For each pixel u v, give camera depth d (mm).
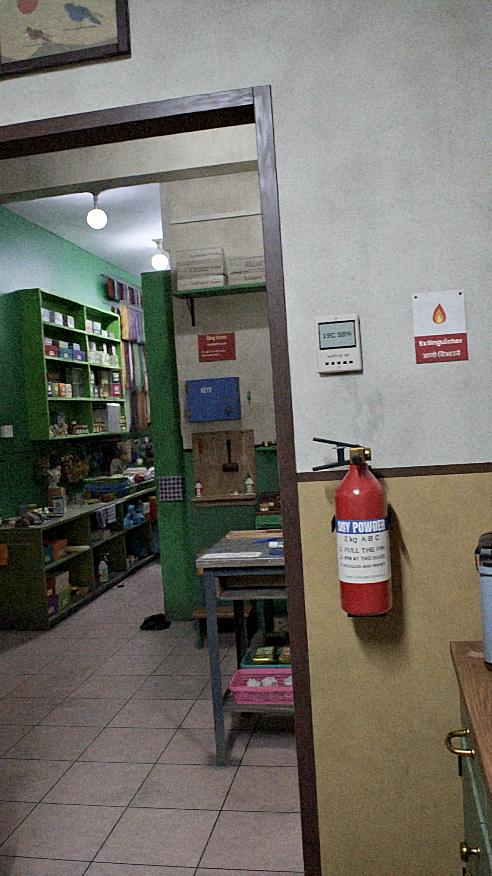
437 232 1612
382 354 1643
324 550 1682
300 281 1669
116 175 4635
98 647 4601
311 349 1670
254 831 2421
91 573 5888
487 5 1574
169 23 1699
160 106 1704
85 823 2532
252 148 4478
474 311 1605
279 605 4758
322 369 1651
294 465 1681
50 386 6079
